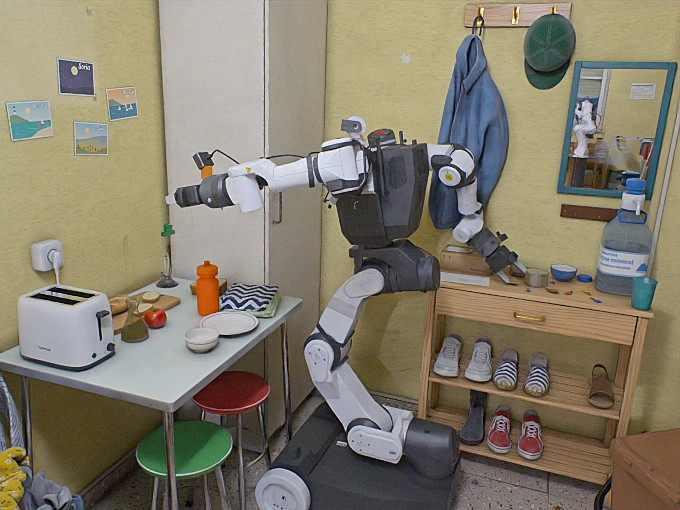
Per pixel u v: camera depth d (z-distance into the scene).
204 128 2.203
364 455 2.228
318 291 2.798
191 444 1.790
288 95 2.227
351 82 2.522
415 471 2.116
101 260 2.056
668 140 2.161
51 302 1.598
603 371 2.450
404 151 1.798
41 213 1.791
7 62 1.622
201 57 2.135
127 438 2.323
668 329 2.322
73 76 1.836
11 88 1.643
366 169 1.508
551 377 2.423
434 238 2.564
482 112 2.227
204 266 1.976
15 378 1.783
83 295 1.681
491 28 2.276
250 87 2.096
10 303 1.730
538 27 2.123
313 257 2.681
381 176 1.802
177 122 2.238
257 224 2.226
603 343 2.422
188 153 2.255
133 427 2.349
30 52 1.686
